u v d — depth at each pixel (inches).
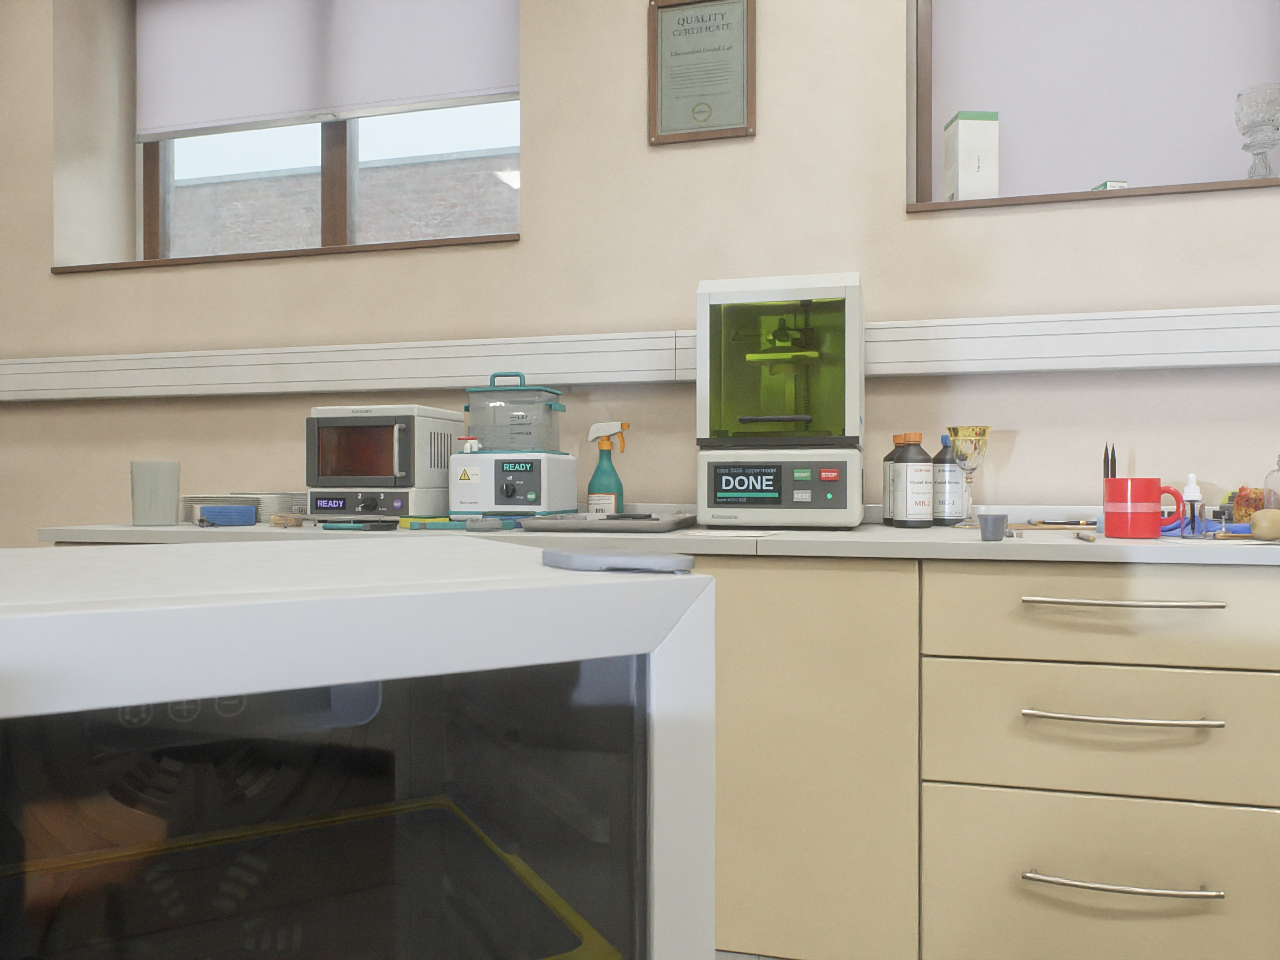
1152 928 52.72
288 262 95.64
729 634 58.81
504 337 89.60
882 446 80.68
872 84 80.75
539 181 88.61
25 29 104.09
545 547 61.01
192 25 109.38
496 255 89.77
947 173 82.57
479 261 90.23
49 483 103.55
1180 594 52.28
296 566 22.94
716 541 58.11
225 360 94.86
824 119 81.80
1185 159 82.85
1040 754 54.18
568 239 87.90
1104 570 53.27
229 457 97.56
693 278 84.86
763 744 58.29
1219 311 71.93
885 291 80.55
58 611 14.94
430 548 29.21
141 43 111.23
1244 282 73.57
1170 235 74.89
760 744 58.34
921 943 56.04
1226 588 51.69
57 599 16.48
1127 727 53.00
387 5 102.88
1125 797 53.20
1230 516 66.57
